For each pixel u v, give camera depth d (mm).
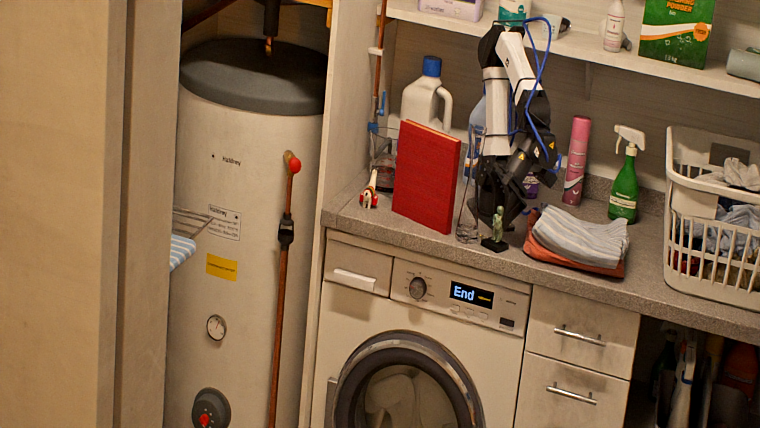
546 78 3290
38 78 1053
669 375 3169
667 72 2925
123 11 1042
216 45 3257
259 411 3231
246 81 3006
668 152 2832
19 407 1147
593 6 3202
